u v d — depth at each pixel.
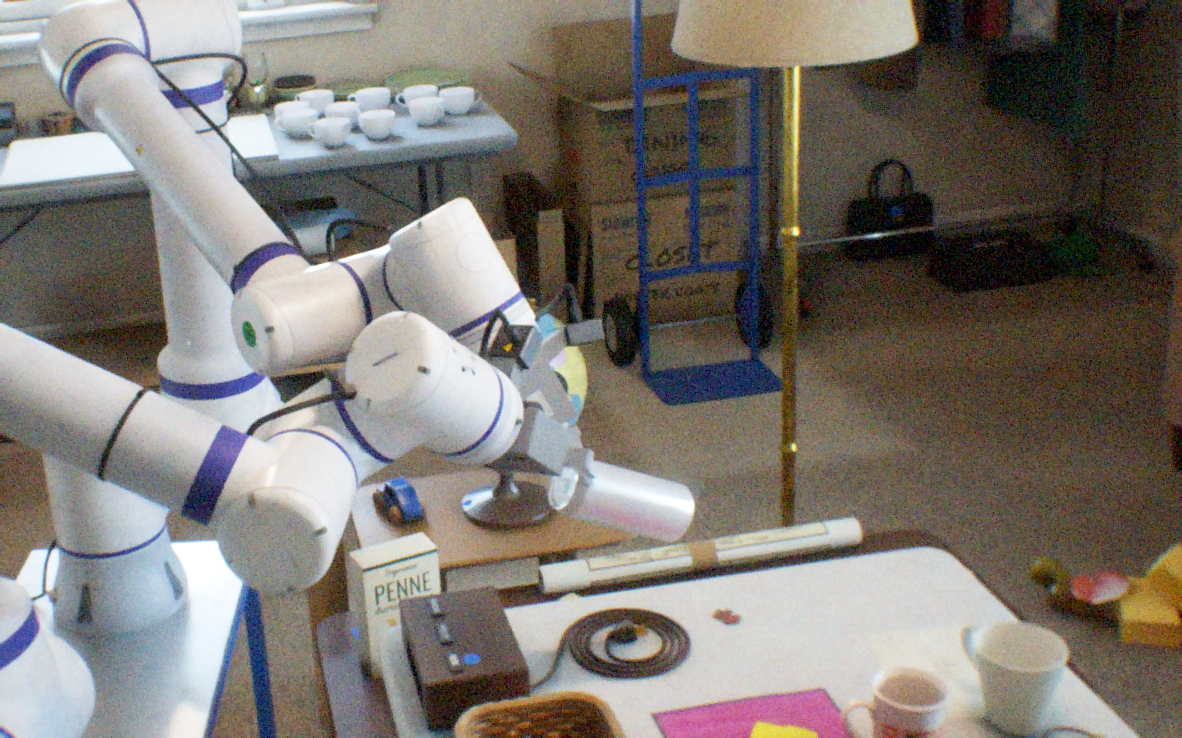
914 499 3.673
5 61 4.758
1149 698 2.893
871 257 5.251
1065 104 4.824
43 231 4.959
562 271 4.753
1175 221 4.947
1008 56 5.076
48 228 4.958
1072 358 4.377
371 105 4.619
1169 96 4.899
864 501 3.681
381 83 4.976
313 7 4.877
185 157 1.811
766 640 1.850
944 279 4.981
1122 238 5.217
